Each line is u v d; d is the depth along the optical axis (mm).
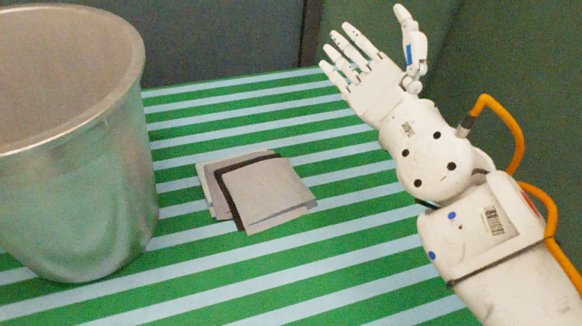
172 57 1139
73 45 575
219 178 736
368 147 864
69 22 550
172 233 685
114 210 519
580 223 1061
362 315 606
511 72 1188
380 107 472
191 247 668
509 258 313
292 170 791
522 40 1129
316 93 986
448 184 358
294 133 880
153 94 944
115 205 515
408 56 446
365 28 1293
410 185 383
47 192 423
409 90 452
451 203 377
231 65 1222
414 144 391
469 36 1324
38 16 541
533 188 365
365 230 714
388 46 1381
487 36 1249
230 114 911
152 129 861
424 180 374
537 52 1090
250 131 876
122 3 984
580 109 1002
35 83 602
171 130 862
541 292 301
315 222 719
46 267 548
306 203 742
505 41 1186
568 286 305
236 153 827
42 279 612
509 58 1185
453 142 363
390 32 1338
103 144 438
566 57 1011
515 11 1132
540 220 337
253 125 890
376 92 483
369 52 518
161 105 918
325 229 710
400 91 461
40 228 463
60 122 661
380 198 767
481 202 346
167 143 834
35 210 436
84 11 534
